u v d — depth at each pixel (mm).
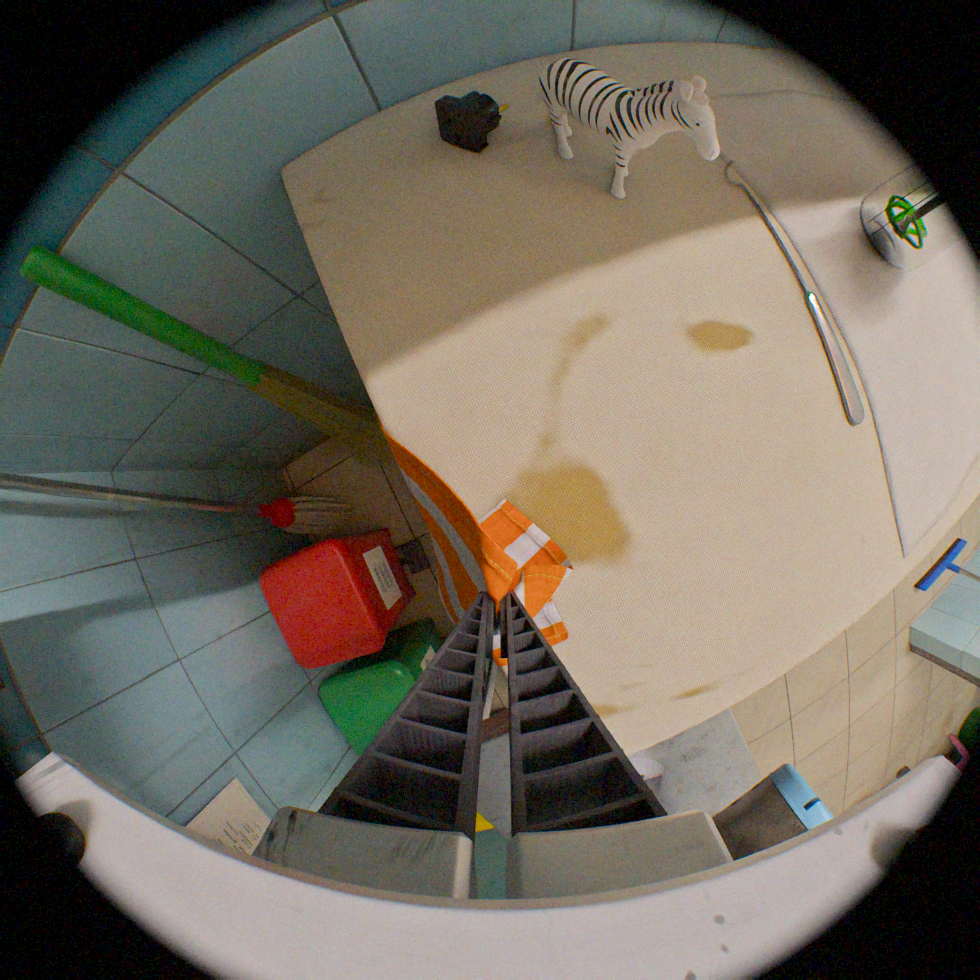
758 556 208
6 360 168
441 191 213
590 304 210
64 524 371
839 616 201
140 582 492
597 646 225
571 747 58
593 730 58
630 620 221
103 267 195
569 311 212
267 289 383
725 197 189
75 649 319
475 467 225
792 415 198
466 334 220
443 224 215
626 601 220
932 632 748
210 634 601
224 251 286
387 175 216
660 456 212
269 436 820
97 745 279
